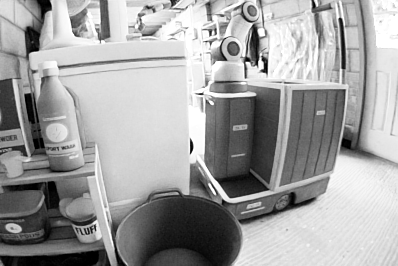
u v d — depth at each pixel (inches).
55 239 18.86
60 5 23.44
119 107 24.31
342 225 22.80
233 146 33.42
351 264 14.65
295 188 30.07
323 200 31.35
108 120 24.35
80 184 25.37
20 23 45.47
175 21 176.26
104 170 25.73
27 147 19.29
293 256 21.49
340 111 26.42
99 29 219.30
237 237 19.03
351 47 43.55
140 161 26.66
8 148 18.20
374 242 15.28
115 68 23.03
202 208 26.27
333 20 47.62
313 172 29.33
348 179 34.73
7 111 17.43
